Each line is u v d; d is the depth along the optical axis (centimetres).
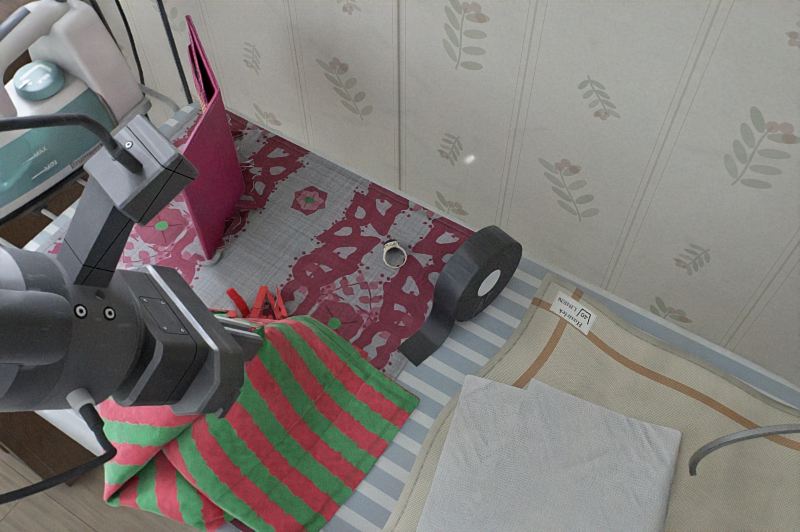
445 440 61.0
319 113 88.8
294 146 79.0
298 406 59.8
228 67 92.3
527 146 73.7
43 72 74.8
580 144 69.7
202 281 69.5
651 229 72.5
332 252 71.3
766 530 57.2
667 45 57.6
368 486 59.0
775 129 57.7
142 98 81.1
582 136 68.9
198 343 47.3
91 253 40.3
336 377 62.5
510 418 61.7
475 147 78.0
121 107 79.1
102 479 146.8
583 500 58.0
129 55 103.5
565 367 64.8
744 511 58.0
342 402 62.0
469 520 57.2
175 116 81.6
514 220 83.1
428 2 67.5
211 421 57.2
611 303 68.5
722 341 78.5
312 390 60.7
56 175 76.1
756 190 62.6
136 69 105.2
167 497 56.8
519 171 76.9
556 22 61.6
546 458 59.8
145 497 57.1
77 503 144.1
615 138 66.9
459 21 67.1
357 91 82.0
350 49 77.7
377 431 61.3
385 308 67.9
